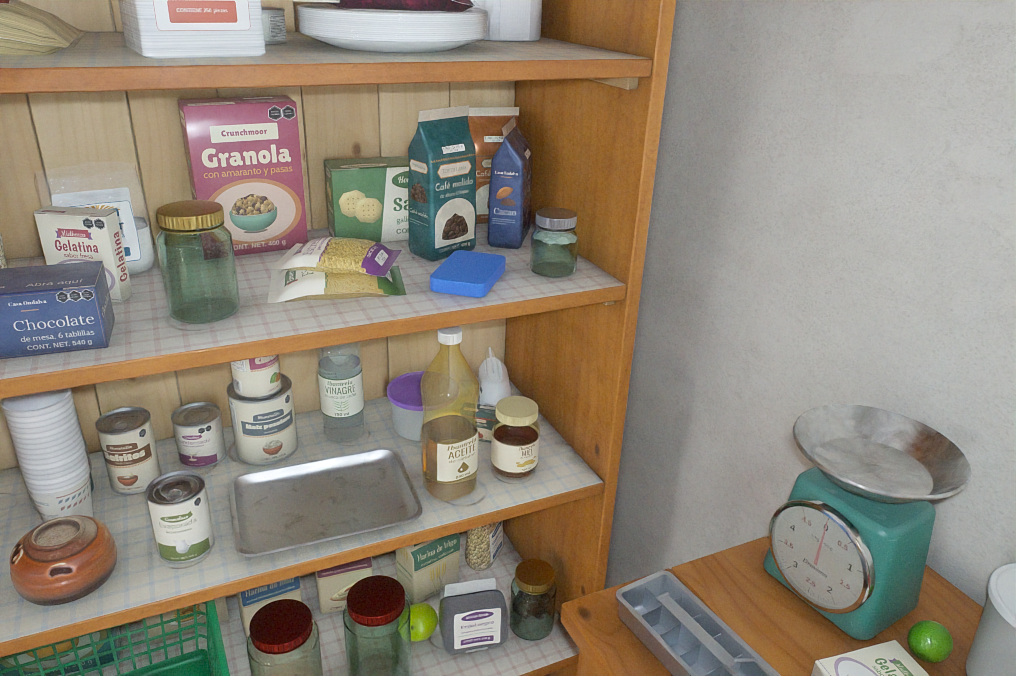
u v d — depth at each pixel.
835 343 1.150
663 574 0.950
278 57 0.808
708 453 1.481
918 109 0.968
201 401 1.280
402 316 0.942
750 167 1.256
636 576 1.813
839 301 1.131
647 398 1.649
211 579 0.994
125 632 1.383
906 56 0.972
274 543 1.057
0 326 0.794
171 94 1.071
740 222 1.298
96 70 0.694
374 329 0.924
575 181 1.149
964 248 0.941
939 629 0.874
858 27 1.029
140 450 1.126
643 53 0.947
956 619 0.948
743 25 1.221
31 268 0.845
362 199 1.149
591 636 0.904
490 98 1.271
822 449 0.944
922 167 0.976
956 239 0.949
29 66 0.681
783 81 1.164
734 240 1.319
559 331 1.274
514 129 1.172
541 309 1.017
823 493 0.920
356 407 1.268
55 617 0.928
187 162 1.079
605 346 1.143
